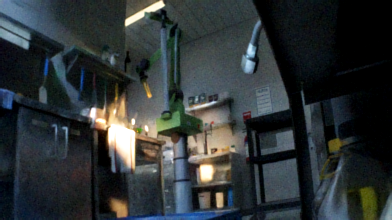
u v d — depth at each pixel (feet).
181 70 17.255
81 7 8.478
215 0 13.640
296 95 2.290
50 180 4.489
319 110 2.894
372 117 2.281
